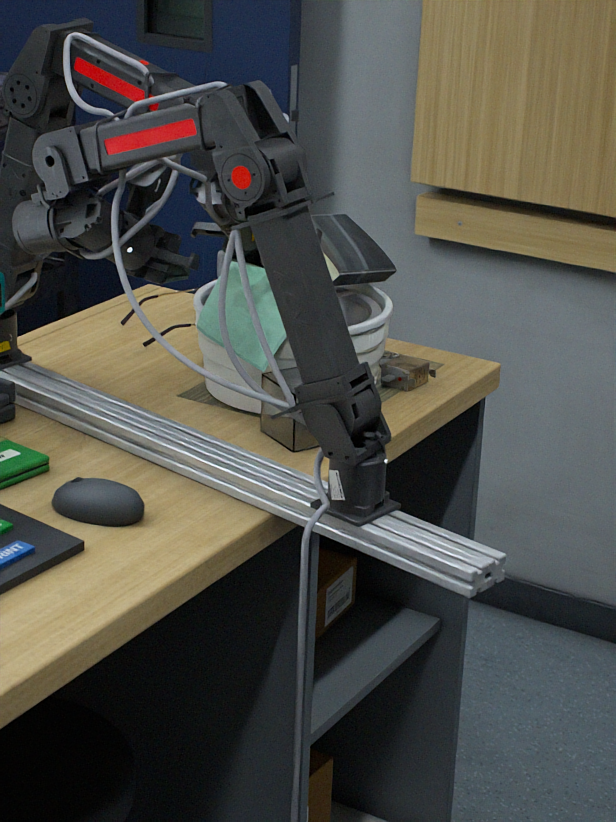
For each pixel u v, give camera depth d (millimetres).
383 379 2212
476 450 2380
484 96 3181
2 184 2051
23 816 1814
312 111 3480
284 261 1716
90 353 2308
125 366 2266
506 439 3479
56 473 1928
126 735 2257
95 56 1925
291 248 1707
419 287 3476
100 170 1800
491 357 3438
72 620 1609
